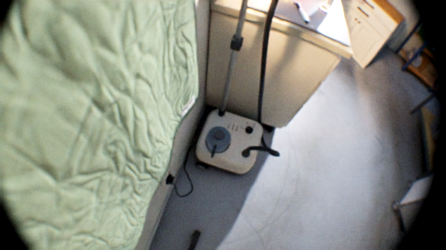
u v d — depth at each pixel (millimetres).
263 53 734
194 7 312
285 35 737
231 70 857
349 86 1749
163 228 1108
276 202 1227
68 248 137
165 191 1076
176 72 355
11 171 74
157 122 325
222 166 1213
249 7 698
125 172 257
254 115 1334
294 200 1234
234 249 1070
